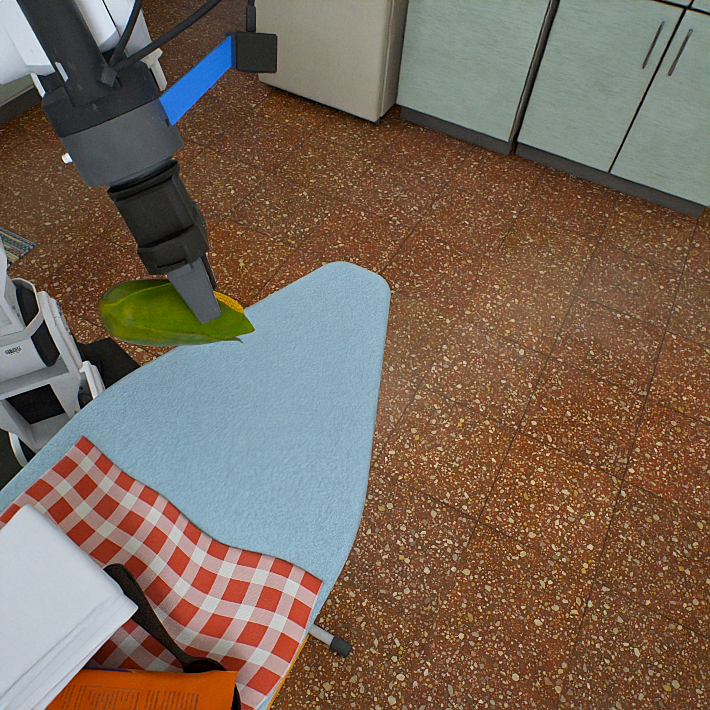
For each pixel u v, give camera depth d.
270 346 0.784
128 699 0.507
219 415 0.718
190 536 0.627
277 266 2.061
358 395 0.747
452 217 2.266
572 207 2.343
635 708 1.324
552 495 1.615
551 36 2.077
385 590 1.443
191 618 0.582
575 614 1.436
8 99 2.363
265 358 0.772
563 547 1.532
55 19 0.399
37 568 0.509
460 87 2.335
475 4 2.099
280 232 2.162
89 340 1.829
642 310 2.039
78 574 0.518
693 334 1.988
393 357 1.859
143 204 0.489
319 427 0.717
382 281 0.865
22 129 2.433
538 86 2.216
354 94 2.474
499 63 2.200
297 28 2.388
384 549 1.502
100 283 1.968
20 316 0.976
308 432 0.712
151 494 0.654
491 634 1.398
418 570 1.476
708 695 1.348
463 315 1.978
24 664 0.481
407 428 1.712
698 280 2.141
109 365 1.576
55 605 0.504
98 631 0.514
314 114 2.618
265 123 2.557
